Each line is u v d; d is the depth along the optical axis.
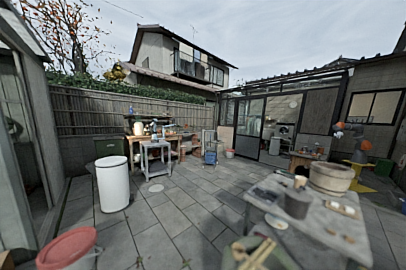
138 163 3.393
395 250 1.306
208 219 1.607
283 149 4.981
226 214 1.705
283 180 1.300
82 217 1.555
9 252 0.976
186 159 3.899
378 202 2.114
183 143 4.270
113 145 2.447
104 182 1.546
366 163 2.450
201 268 1.077
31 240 1.060
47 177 1.618
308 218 0.795
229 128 4.616
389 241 1.406
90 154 2.690
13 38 1.163
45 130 1.709
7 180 0.932
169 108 3.742
